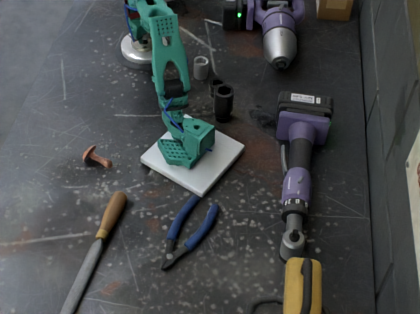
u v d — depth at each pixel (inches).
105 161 44.77
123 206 42.15
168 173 44.39
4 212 42.18
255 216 42.89
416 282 31.05
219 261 40.29
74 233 41.26
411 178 33.56
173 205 43.22
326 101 47.03
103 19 57.60
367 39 54.09
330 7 57.93
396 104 39.98
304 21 58.78
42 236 40.98
